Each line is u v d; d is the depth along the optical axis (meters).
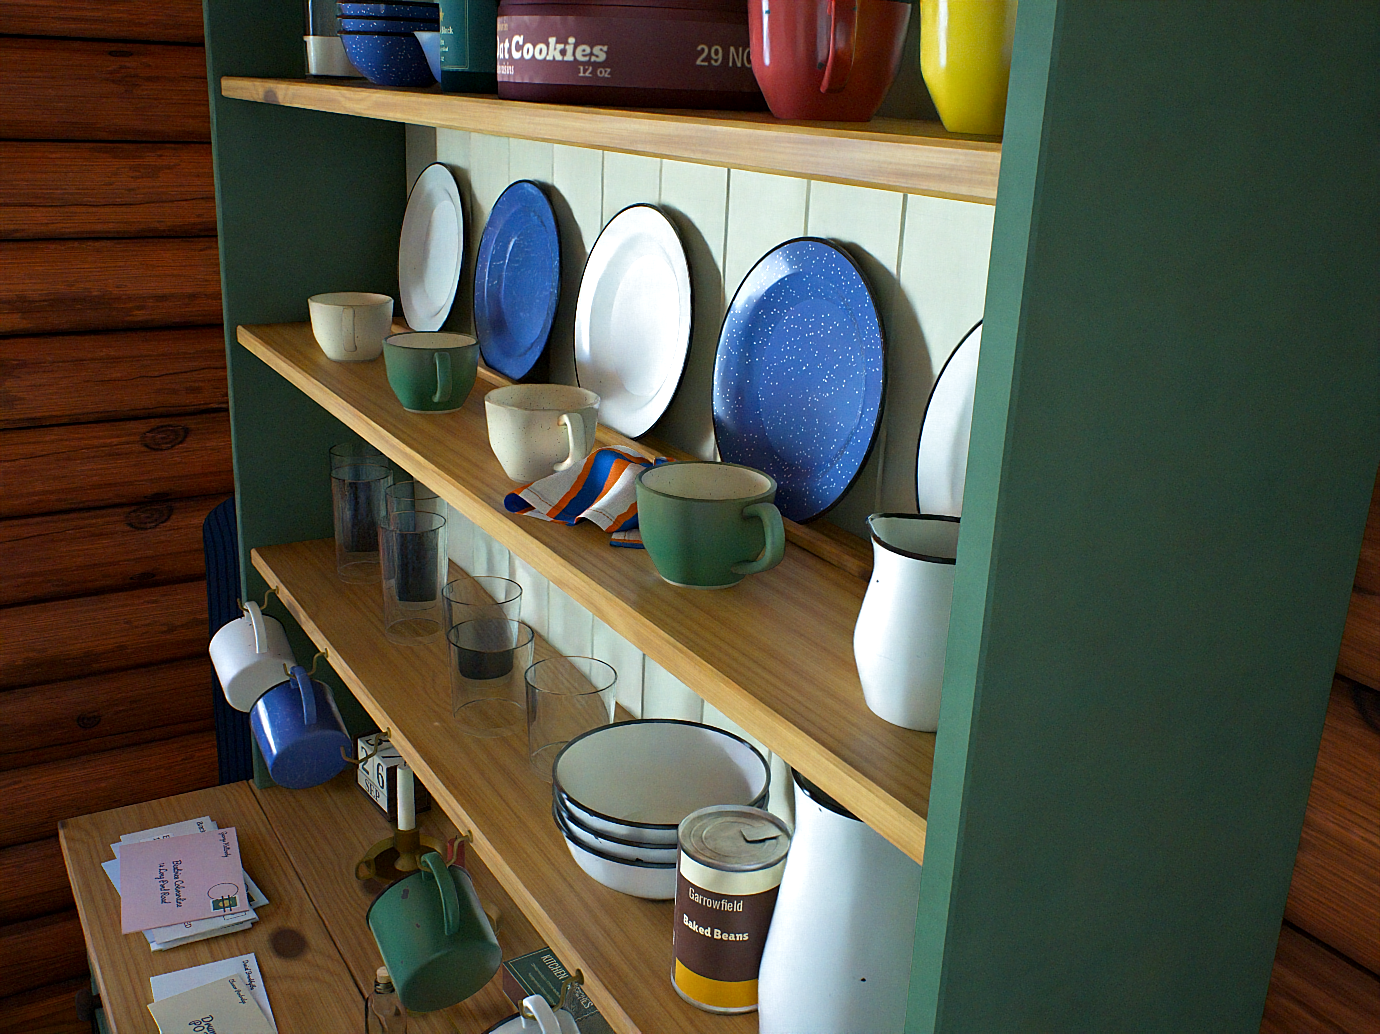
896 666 0.635
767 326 0.982
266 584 1.692
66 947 2.454
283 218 1.573
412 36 1.227
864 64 0.678
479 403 1.256
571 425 0.966
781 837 0.875
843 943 0.742
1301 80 0.506
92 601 2.318
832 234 0.917
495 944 1.076
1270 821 0.649
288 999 1.376
